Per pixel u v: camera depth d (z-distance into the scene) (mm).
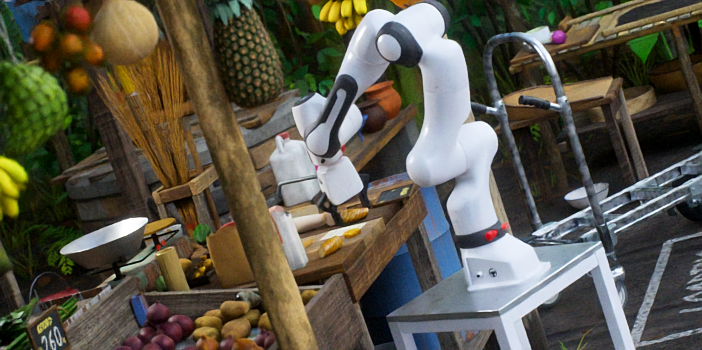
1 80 2880
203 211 5398
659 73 7953
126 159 7435
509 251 4239
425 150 4202
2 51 10553
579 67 10020
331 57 10390
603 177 7834
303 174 7208
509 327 4081
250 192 3607
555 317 6039
